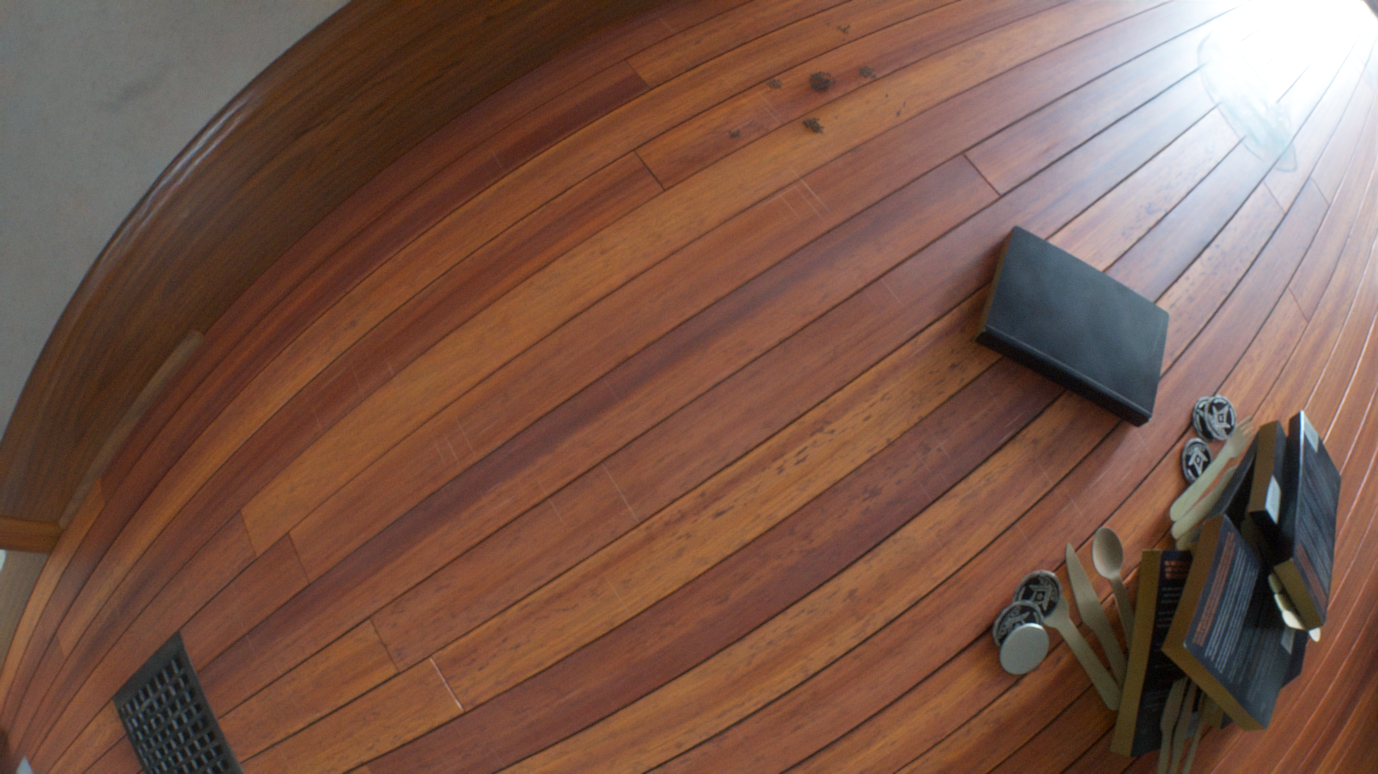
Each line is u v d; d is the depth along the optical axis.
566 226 0.476
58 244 0.254
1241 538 0.299
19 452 0.307
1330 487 0.320
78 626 0.408
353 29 0.350
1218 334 0.428
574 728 0.388
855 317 0.446
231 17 0.262
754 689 0.390
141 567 0.426
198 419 0.460
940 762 0.368
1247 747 0.331
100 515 0.443
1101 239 0.453
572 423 0.439
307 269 0.487
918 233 0.460
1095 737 0.360
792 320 0.448
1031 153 0.475
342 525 0.429
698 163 0.483
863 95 0.494
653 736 0.385
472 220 0.483
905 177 0.472
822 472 0.422
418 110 0.475
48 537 0.415
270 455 0.446
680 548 0.415
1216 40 0.518
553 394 0.445
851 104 0.492
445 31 0.414
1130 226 0.455
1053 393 0.426
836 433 0.428
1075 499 0.406
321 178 0.458
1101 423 0.418
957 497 0.413
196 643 0.406
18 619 0.406
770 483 0.423
